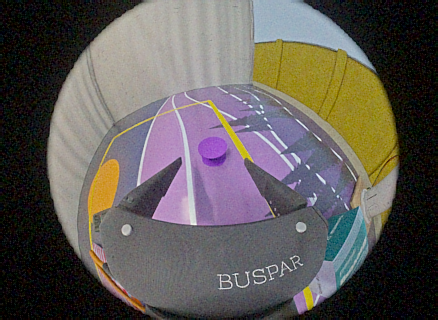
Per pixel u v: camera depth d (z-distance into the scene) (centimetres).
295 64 213.0
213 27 24.3
